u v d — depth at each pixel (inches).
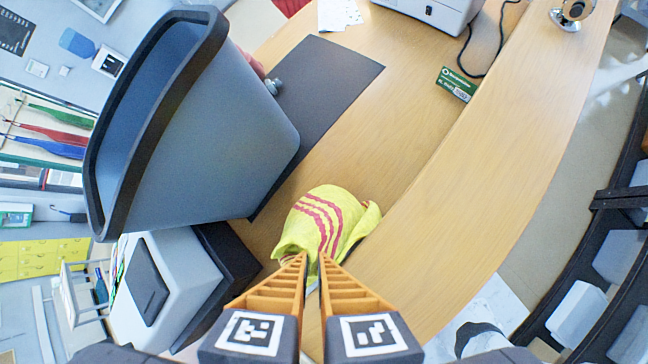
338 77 15.87
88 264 98.93
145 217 6.42
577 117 5.46
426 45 14.20
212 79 5.77
